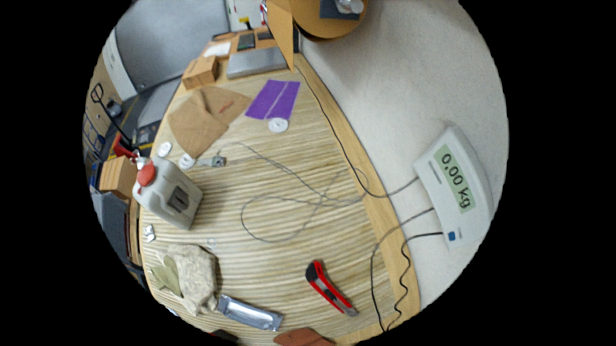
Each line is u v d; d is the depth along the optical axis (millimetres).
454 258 129
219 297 216
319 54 689
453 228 132
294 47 903
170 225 318
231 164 449
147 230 284
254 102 611
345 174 427
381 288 226
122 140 1139
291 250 308
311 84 700
